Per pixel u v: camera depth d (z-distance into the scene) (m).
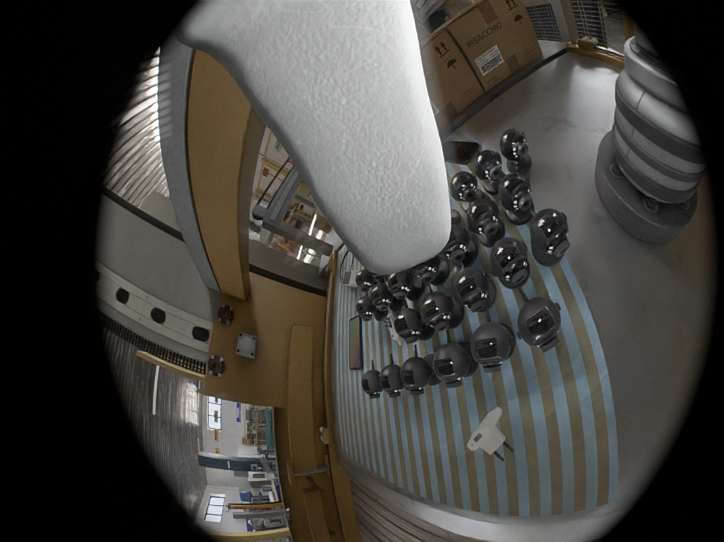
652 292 0.059
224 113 0.085
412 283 0.344
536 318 0.131
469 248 0.291
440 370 0.190
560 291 0.168
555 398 0.127
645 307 0.065
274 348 0.512
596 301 0.125
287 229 0.749
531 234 0.171
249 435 4.437
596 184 0.138
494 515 0.085
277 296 0.613
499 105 0.332
